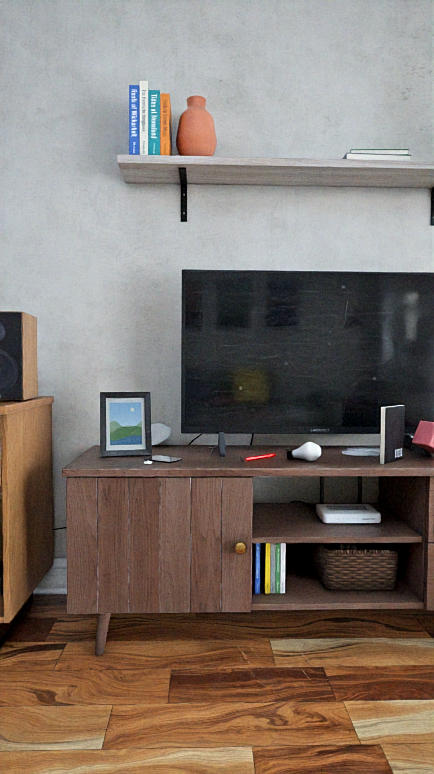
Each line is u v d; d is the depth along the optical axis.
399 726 1.216
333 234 1.912
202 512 1.448
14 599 1.476
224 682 1.381
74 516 1.436
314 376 1.718
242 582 1.460
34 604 1.824
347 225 1.912
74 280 1.887
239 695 1.327
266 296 1.701
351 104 1.893
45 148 1.863
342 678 1.402
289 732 1.193
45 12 1.843
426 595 1.483
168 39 1.861
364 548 1.730
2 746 1.144
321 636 1.619
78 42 1.851
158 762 1.101
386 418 1.516
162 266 1.896
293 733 1.190
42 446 1.729
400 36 1.888
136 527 1.443
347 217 1.911
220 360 1.706
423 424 1.597
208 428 1.715
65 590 1.910
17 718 1.235
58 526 1.925
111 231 1.884
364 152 1.740
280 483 1.946
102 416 1.617
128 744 1.153
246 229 1.900
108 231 1.884
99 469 1.425
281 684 1.373
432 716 1.251
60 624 1.684
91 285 1.890
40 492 1.710
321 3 1.873
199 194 1.889
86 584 1.446
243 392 1.713
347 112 1.894
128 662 1.471
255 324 1.704
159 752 1.129
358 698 1.317
